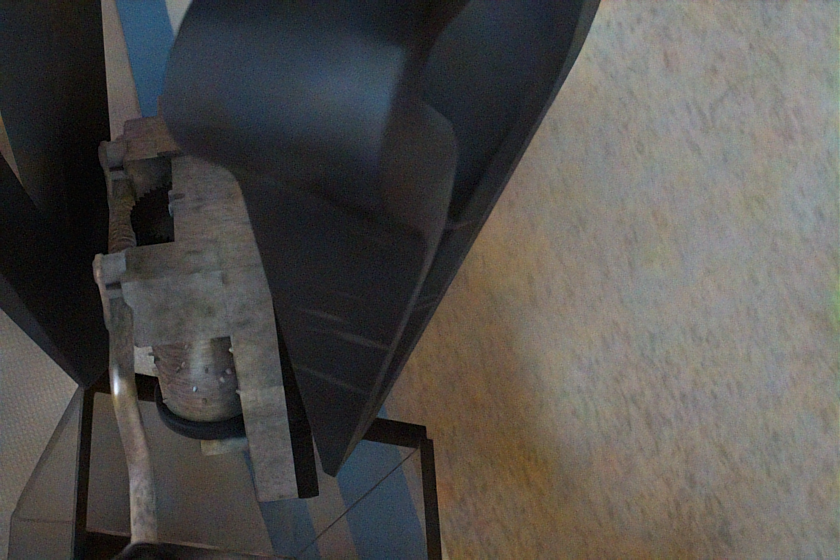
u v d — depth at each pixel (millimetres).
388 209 93
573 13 123
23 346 318
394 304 115
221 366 159
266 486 159
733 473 362
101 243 167
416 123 93
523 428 443
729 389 362
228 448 169
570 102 415
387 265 110
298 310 124
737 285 358
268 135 92
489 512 462
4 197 149
